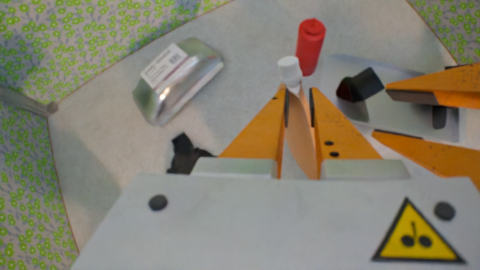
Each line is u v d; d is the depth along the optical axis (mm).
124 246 58
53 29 469
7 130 502
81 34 530
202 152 570
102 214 581
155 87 540
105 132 636
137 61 676
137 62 675
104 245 59
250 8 666
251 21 653
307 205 63
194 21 681
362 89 520
